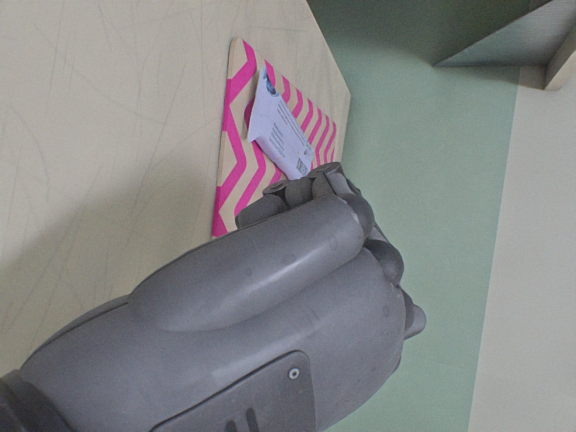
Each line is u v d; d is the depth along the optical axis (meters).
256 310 0.088
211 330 0.084
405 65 0.585
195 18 0.218
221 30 0.244
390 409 0.562
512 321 0.513
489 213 0.531
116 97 0.173
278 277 0.089
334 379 0.099
